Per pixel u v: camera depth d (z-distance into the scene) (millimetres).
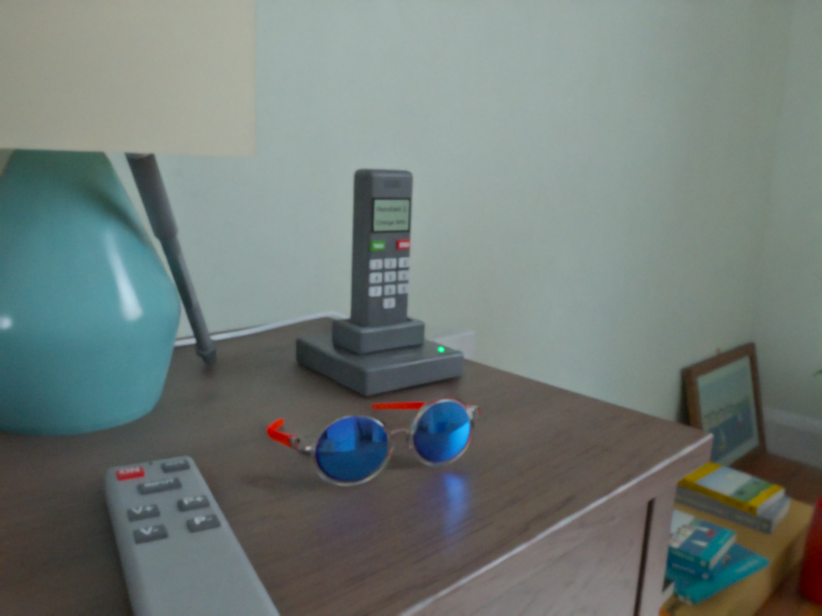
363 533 328
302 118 746
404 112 847
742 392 1766
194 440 427
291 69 725
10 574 283
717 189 1538
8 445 407
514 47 969
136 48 343
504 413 497
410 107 852
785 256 1765
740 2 1458
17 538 309
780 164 1749
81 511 336
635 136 1245
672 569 1110
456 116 912
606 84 1149
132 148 351
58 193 411
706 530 1174
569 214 1139
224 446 420
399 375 528
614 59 1153
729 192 1588
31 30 317
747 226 1703
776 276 1787
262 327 695
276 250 752
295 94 734
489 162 974
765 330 1822
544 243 1103
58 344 398
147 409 465
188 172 666
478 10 905
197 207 679
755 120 1624
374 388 516
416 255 905
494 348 1059
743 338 1822
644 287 1371
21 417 415
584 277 1206
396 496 366
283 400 505
